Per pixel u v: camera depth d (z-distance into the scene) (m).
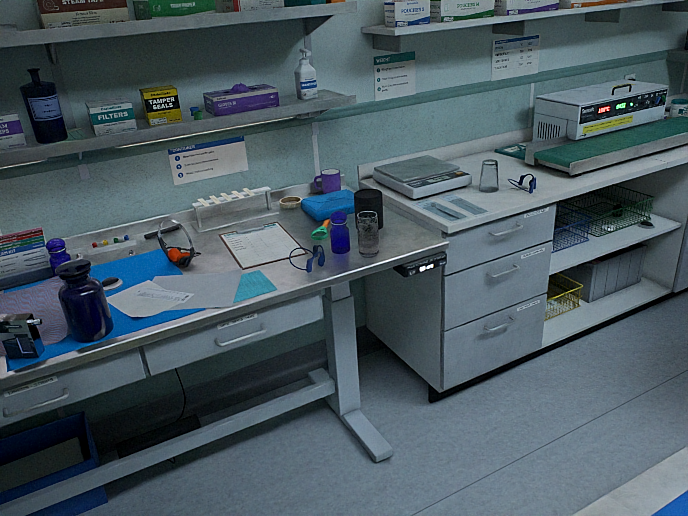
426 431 2.395
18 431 2.280
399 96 2.556
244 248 1.964
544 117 2.809
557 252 2.711
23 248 1.819
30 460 2.189
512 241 2.305
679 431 2.309
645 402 2.470
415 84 2.581
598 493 2.066
